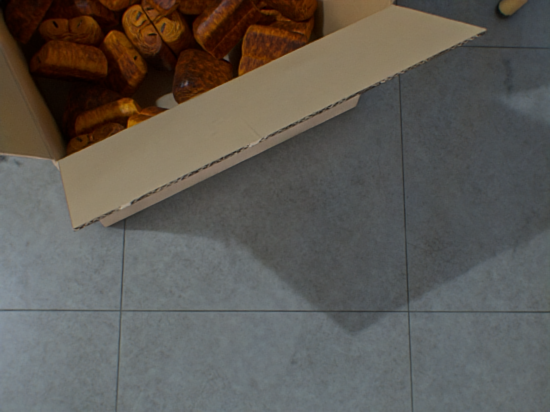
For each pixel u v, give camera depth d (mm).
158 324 1058
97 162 739
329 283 1084
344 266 1091
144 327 1056
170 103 1126
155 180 649
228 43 1077
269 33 1045
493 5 1198
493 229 1115
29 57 1130
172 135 731
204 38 1034
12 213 1082
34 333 1047
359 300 1081
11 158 1100
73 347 1045
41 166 1100
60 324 1051
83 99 1055
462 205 1121
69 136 1080
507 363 1072
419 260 1099
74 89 1059
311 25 1114
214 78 1077
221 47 1073
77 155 780
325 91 690
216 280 1076
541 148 1148
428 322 1079
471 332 1079
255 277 1080
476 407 1056
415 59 681
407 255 1100
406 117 1148
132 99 1013
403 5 1190
